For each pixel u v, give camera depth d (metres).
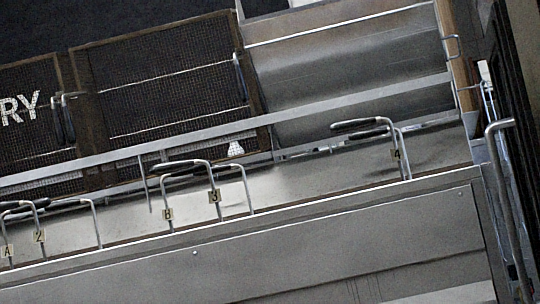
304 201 3.647
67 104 3.915
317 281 3.036
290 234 3.049
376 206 3.021
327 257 3.034
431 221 3.000
